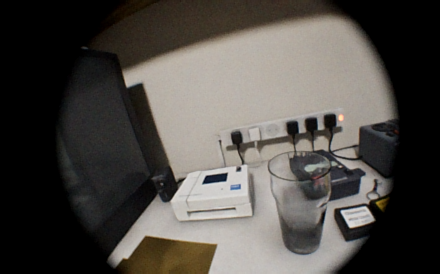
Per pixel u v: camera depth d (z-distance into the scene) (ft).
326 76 1.489
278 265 0.702
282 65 1.515
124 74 1.727
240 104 1.683
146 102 1.802
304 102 1.597
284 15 1.366
